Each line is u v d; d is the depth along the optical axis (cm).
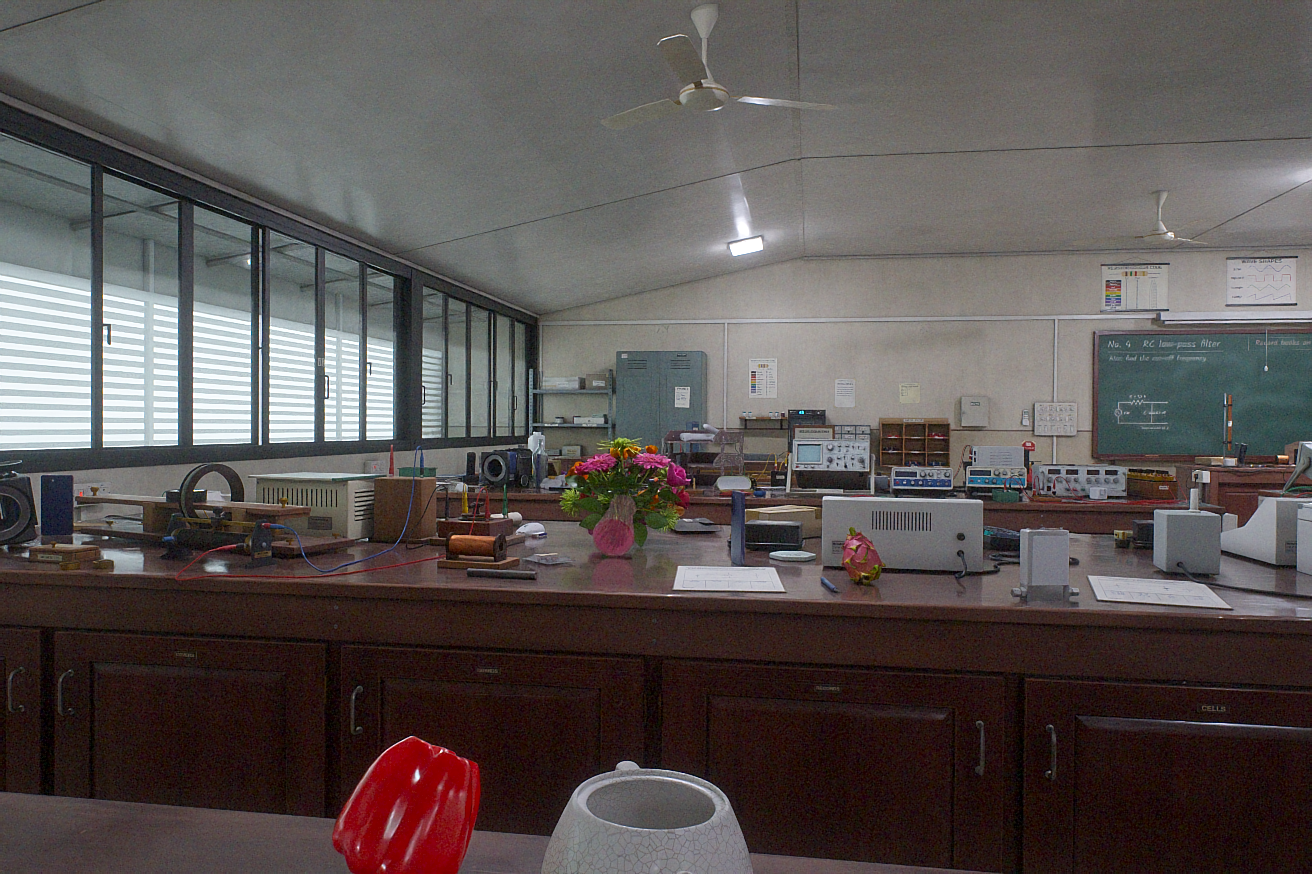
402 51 378.3
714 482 487.4
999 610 163.7
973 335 970.4
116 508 414.0
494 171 543.0
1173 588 182.1
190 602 191.5
